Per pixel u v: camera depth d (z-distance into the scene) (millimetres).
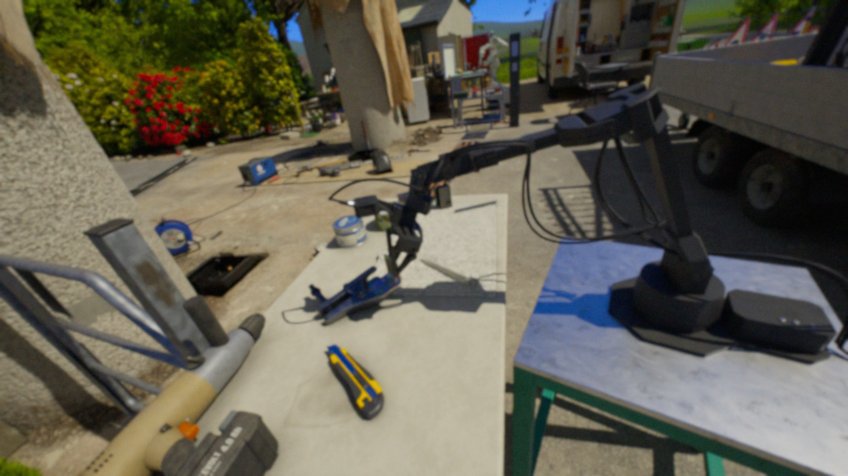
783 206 1738
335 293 787
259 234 3003
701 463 966
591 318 628
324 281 841
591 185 2825
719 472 833
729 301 552
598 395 504
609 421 1109
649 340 557
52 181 1279
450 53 7288
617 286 681
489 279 737
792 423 422
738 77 1982
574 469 1002
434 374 542
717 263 709
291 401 539
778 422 425
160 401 487
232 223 3368
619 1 7636
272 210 3531
